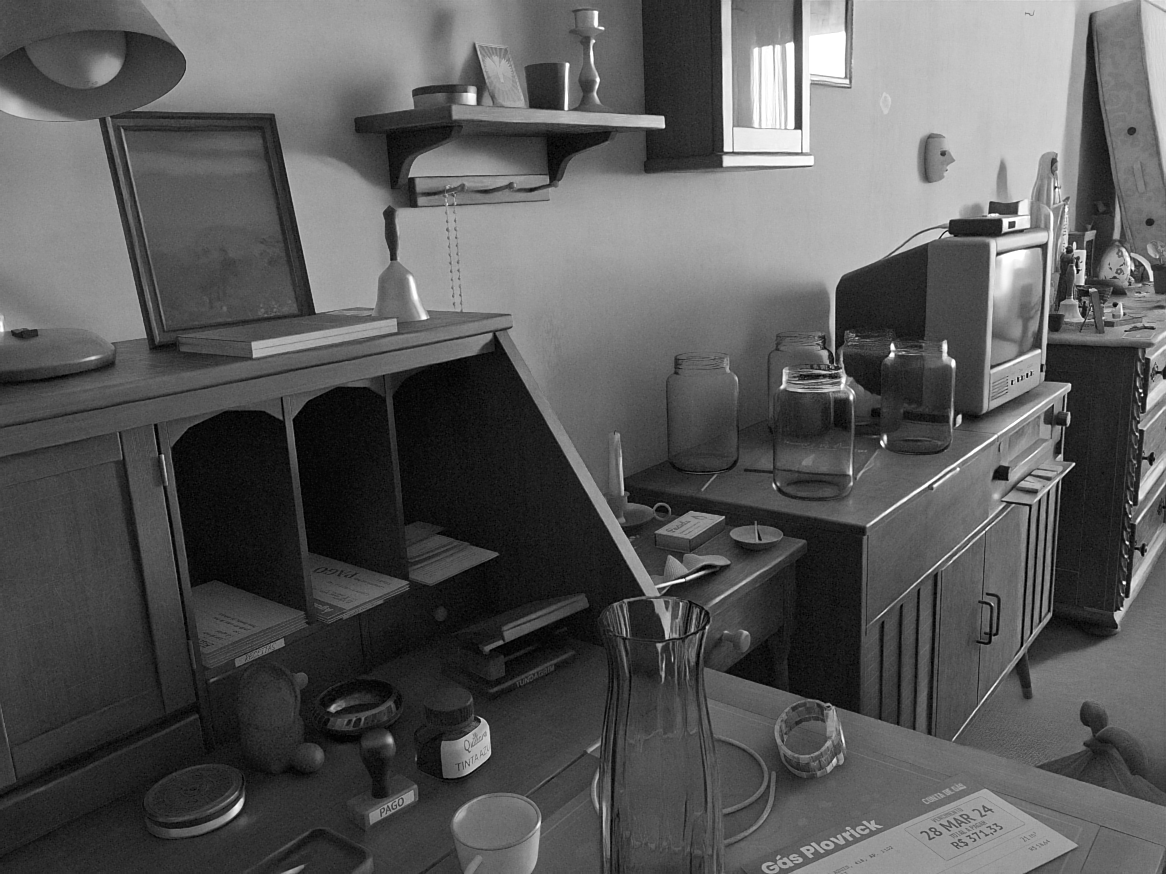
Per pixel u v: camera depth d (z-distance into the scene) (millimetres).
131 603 776
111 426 709
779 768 780
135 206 875
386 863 690
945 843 680
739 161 1546
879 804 729
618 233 1571
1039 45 3234
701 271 1775
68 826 751
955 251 1830
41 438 673
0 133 861
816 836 694
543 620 902
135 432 760
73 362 744
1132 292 3339
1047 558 2234
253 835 729
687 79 1525
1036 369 2072
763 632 1303
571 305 1499
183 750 821
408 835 719
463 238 1308
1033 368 2057
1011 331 1927
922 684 1635
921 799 729
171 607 799
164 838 729
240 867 694
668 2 1518
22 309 891
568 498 991
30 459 702
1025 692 2328
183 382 743
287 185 963
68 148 907
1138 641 2593
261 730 802
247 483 926
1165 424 2935
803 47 1676
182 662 813
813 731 830
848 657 1403
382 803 732
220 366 767
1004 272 1868
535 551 1038
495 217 1350
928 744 802
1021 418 1893
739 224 1861
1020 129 3172
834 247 2194
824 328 2199
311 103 1103
